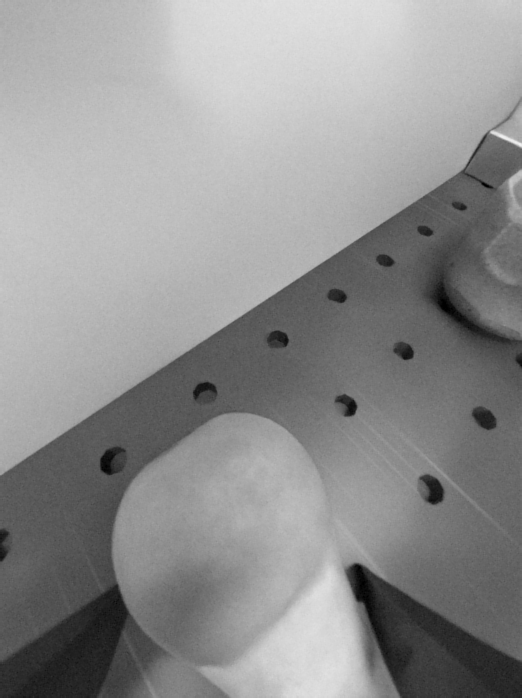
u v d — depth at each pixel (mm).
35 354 101
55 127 64
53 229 78
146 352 142
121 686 101
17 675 57
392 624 80
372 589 91
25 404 113
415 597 116
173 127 81
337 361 168
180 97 77
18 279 81
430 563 122
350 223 194
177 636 67
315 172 134
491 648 63
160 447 141
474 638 66
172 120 79
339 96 113
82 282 94
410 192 226
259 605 67
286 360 167
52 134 65
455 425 152
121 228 91
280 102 97
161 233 102
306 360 168
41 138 64
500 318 155
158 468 82
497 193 145
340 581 86
